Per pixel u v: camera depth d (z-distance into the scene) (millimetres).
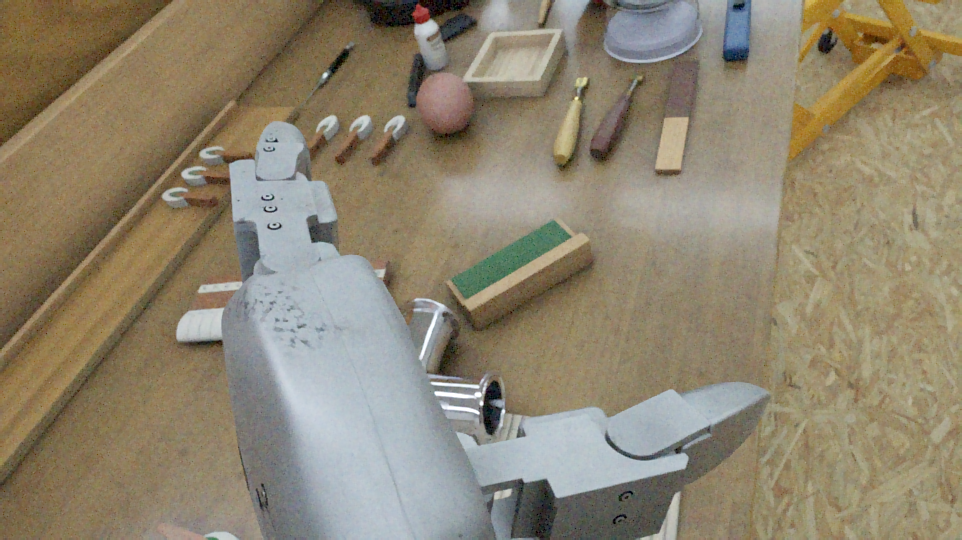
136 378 578
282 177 196
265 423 134
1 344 641
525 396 471
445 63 804
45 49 692
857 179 1662
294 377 133
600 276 528
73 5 714
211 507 473
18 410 569
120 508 492
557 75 734
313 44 937
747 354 451
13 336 650
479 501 133
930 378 1286
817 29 1711
